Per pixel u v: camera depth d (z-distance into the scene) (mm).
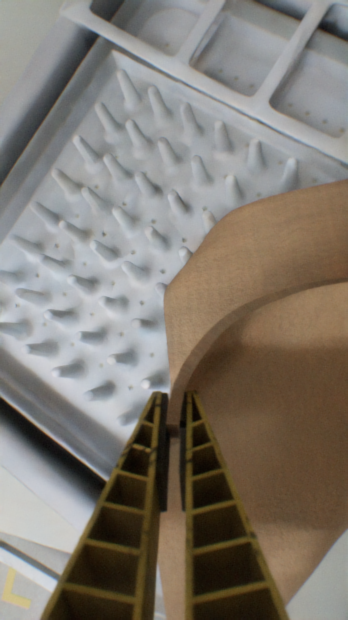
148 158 300
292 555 174
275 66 260
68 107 298
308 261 236
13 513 327
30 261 308
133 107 305
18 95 289
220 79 299
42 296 294
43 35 382
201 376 158
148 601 91
